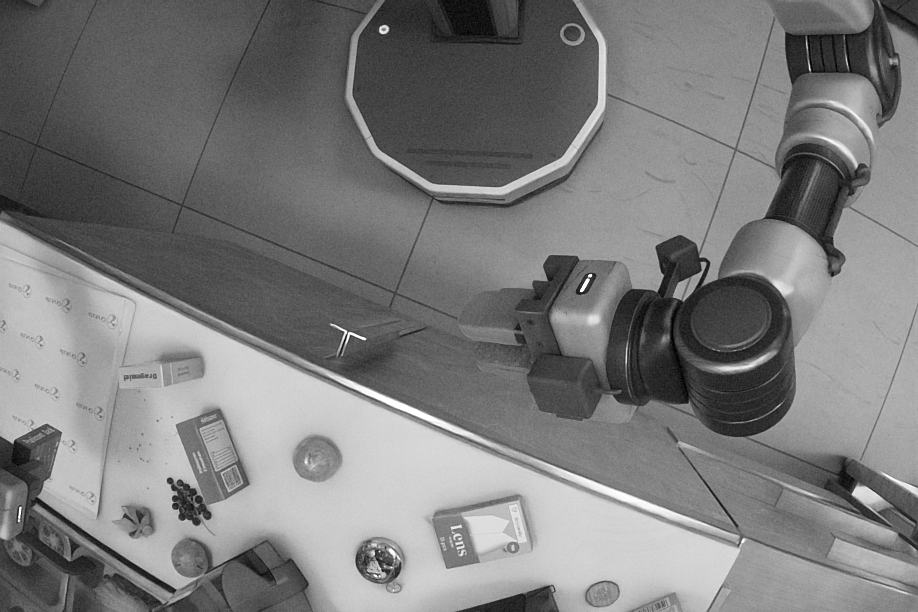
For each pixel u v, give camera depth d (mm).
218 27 1677
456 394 890
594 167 1569
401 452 707
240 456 731
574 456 797
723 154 1527
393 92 1358
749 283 377
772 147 1510
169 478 739
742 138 1519
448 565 683
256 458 728
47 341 757
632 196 1560
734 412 373
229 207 1687
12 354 767
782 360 351
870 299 1489
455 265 1619
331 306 1200
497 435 739
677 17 1525
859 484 1394
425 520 706
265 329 812
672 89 1536
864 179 421
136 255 918
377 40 1358
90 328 746
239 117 1676
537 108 1323
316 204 1657
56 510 773
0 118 1791
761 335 350
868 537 915
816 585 672
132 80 1716
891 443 1491
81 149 1745
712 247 1540
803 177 428
